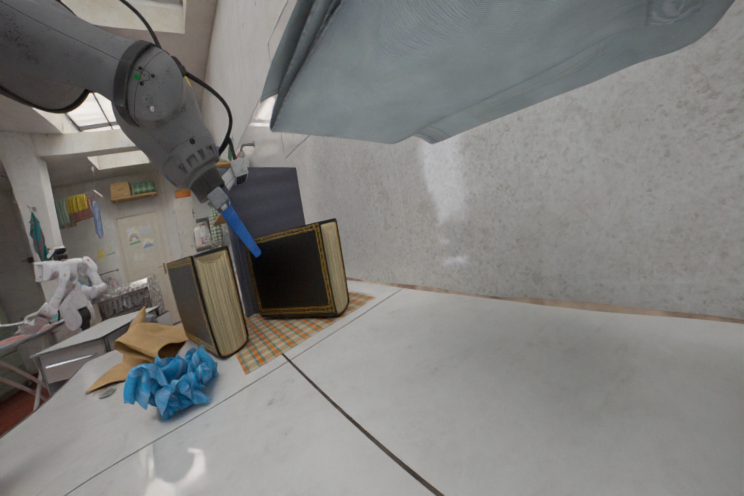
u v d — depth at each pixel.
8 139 1.751
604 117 0.212
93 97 2.143
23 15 0.195
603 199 0.227
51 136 1.934
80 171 2.892
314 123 0.201
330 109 0.187
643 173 0.197
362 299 0.463
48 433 0.213
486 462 0.135
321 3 0.104
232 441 0.188
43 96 0.225
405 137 0.263
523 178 0.284
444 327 0.300
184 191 3.890
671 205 0.183
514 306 0.305
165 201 4.259
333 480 0.145
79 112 2.216
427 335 0.291
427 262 0.425
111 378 0.308
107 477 0.153
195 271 0.309
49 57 0.203
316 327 0.382
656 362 0.156
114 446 0.186
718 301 0.165
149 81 0.264
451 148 0.349
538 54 0.127
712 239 0.163
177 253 4.406
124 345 0.338
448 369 0.225
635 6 0.088
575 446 0.126
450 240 0.381
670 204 0.184
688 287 0.181
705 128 0.155
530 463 0.127
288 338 0.365
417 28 0.101
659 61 0.168
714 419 0.105
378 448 0.162
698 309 0.177
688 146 0.166
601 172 0.224
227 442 0.187
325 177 0.627
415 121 0.224
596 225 0.236
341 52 0.120
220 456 0.173
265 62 0.976
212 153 0.373
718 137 0.150
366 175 0.503
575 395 0.159
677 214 0.181
